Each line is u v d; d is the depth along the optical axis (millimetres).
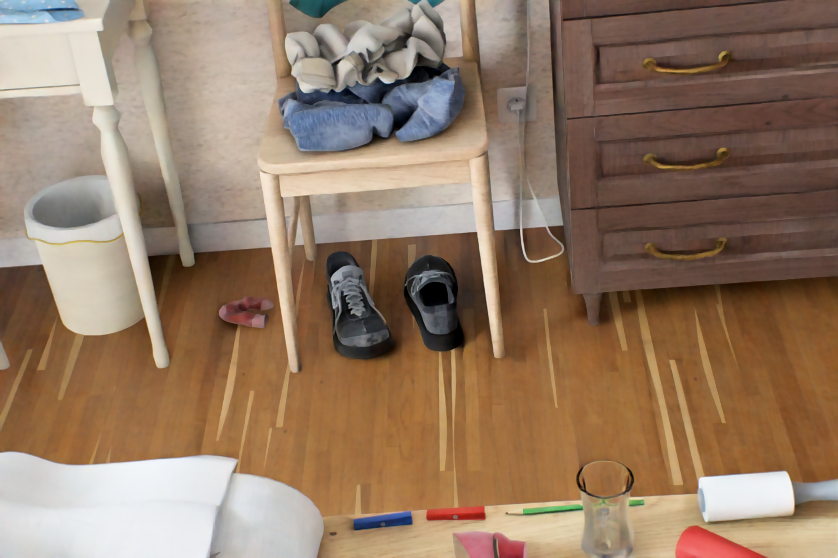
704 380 2785
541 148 3195
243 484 1767
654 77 2628
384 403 2810
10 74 2636
